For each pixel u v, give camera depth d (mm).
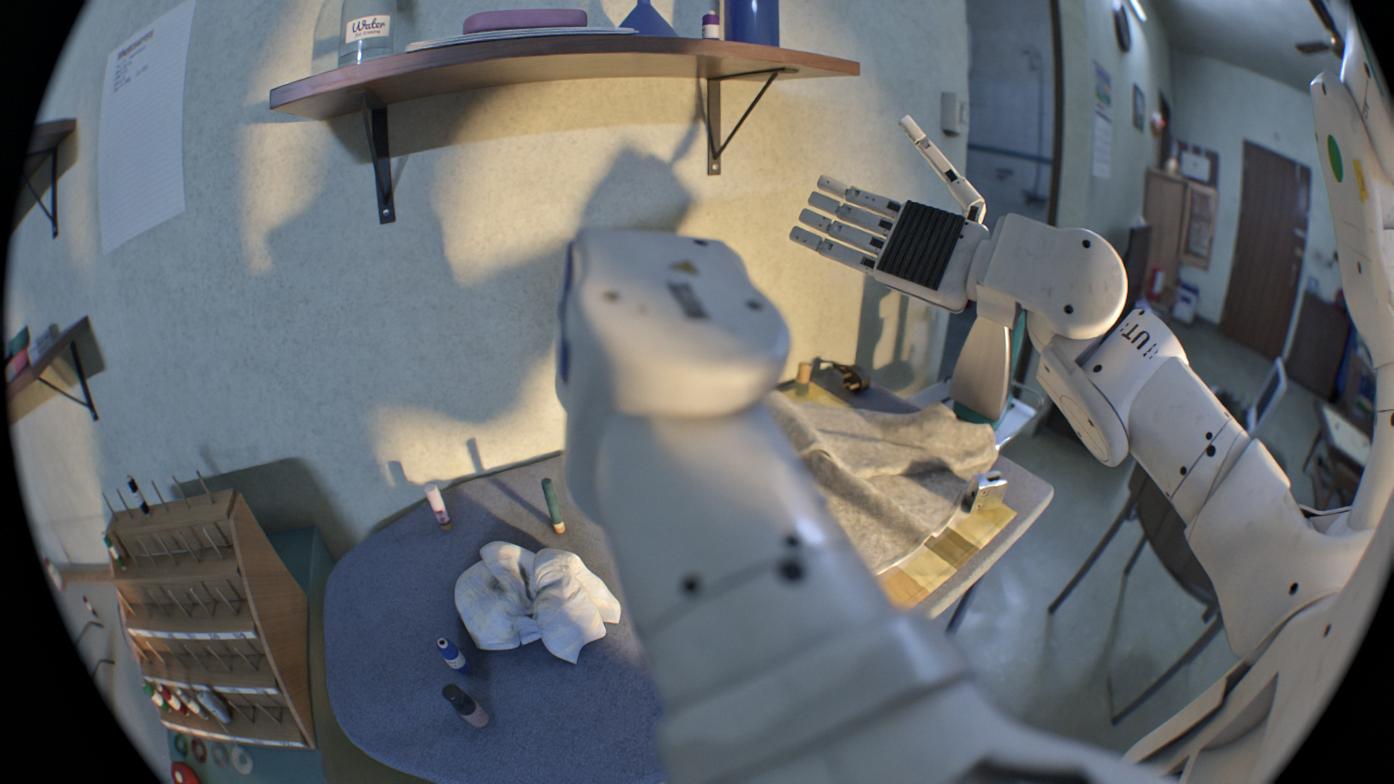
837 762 71
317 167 398
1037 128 2936
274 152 355
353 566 427
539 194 566
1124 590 1051
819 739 74
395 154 451
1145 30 1831
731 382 151
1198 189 1866
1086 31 1231
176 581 189
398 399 546
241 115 307
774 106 691
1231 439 164
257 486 439
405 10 384
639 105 589
